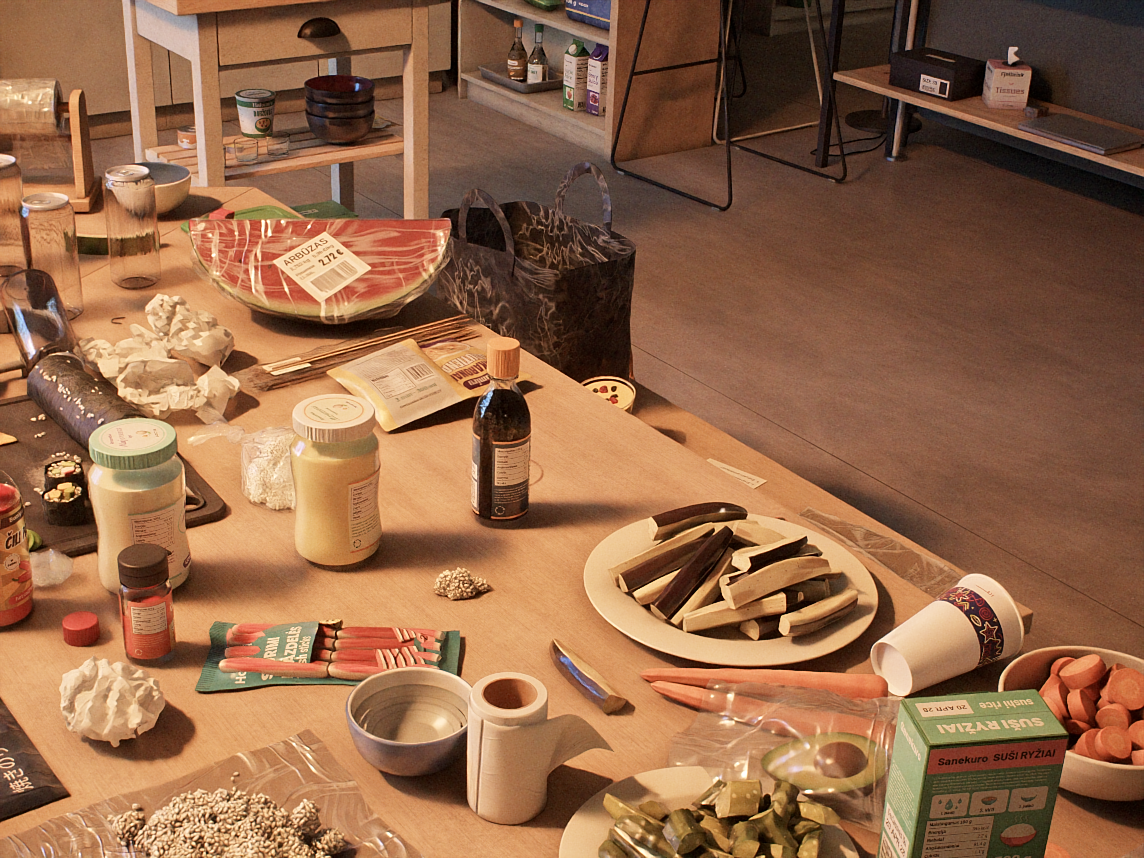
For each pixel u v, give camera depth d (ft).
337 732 4.331
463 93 19.883
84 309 6.906
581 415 6.153
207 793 3.983
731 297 14.222
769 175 17.538
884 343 13.412
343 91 12.823
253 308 6.680
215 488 5.524
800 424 11.954
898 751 3.697
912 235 15.919
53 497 5.173
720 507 5.105
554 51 19.454
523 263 8.033
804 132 19.145
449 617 4.857
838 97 20.698
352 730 4.088
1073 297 14.546
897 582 5.139
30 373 5.885
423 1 12.114
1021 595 9.897
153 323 6.262
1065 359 13.253
